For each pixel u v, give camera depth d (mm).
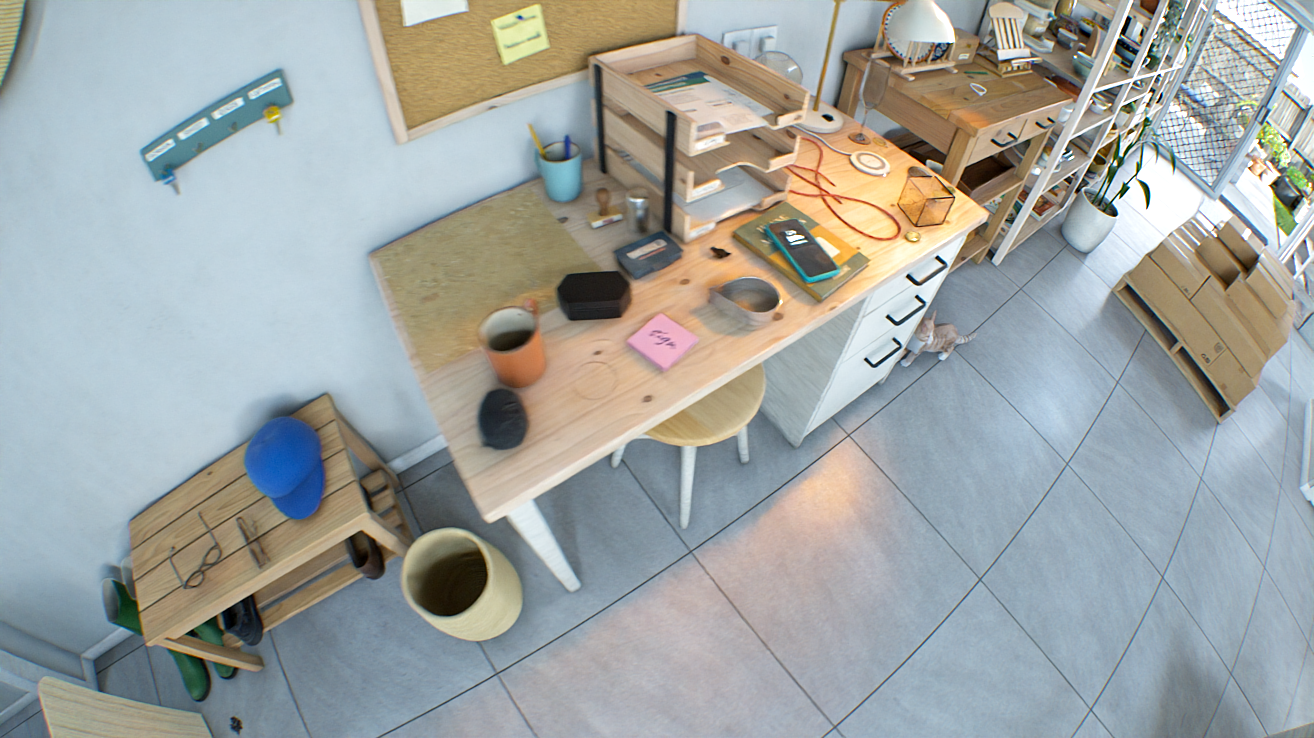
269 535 840
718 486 1465
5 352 373
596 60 860
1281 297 1375
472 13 701
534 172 1043
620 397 749
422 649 1138
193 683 887
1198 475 1519
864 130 1243
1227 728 902
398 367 1167
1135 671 1107
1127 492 1479
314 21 547
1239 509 1418
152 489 812
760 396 1105
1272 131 3683
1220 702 971
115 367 610
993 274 2063
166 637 687
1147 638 1165
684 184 836
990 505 1454
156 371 693
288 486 867
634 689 1138
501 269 881
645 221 926
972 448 1568
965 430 1606
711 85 918
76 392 551
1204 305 1649
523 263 891
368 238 890
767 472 1497
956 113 1128
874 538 1391
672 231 947
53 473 555
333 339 984
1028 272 2099
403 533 1184
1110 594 1267
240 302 768
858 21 1248
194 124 503
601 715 1094
